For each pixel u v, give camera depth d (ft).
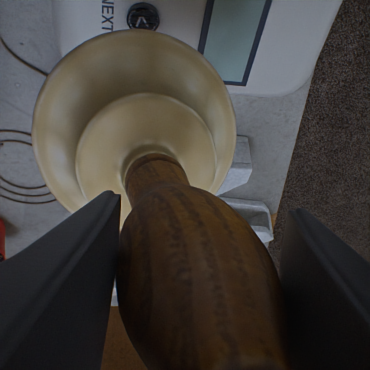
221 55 0.997
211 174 0.514
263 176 1.921
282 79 1.057
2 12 1.321
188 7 0.913
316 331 0.195
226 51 0.990
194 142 0.495
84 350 0.200
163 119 0.483
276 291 0.221
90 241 0.192
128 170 0.436
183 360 0.184
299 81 1.071
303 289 0.215
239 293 0.201
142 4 0.897
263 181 1.946
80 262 0.178
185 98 0.537
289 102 1.615
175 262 0.218
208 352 0.178
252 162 1.852
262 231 1.961
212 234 0.231
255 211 2.058
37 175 1.871
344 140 5.438
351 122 5.213
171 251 0.225
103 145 0.480
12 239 2.226
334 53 4.494
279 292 0.225
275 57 1.010
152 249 0.233
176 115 0.488
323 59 4.550
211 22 0.936
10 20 1.341
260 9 0.917
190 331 0.190
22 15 1.330
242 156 1.674
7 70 1.474
